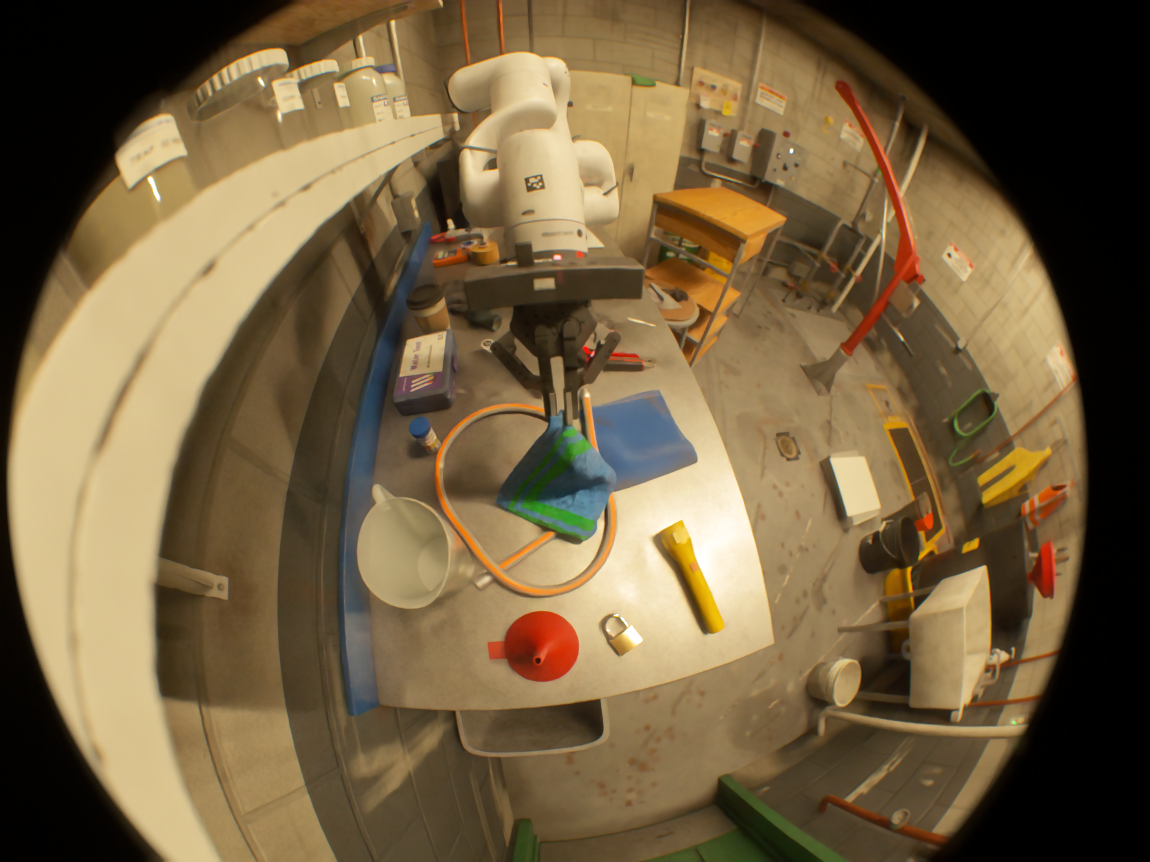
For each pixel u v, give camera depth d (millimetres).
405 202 592
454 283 732
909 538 979
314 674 278
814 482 1459
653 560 470
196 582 132
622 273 176
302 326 336
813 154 920
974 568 447
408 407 563
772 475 1485
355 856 137
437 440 533
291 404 327
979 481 824
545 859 631
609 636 417
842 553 1274
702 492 512
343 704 309
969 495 960
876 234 1282
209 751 76
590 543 484
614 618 436
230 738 109
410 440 566
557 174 174
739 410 1659
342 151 71
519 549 469
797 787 533
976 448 844
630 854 597
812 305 2271
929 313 1072
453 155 818
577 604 447
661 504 506
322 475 396
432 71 547
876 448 1551
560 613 442
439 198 1080
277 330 282
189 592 134
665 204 1017
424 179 826
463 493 521
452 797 483
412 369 567
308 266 321
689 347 1777
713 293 1422
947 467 1256
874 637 1030
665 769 930
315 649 298
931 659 418
